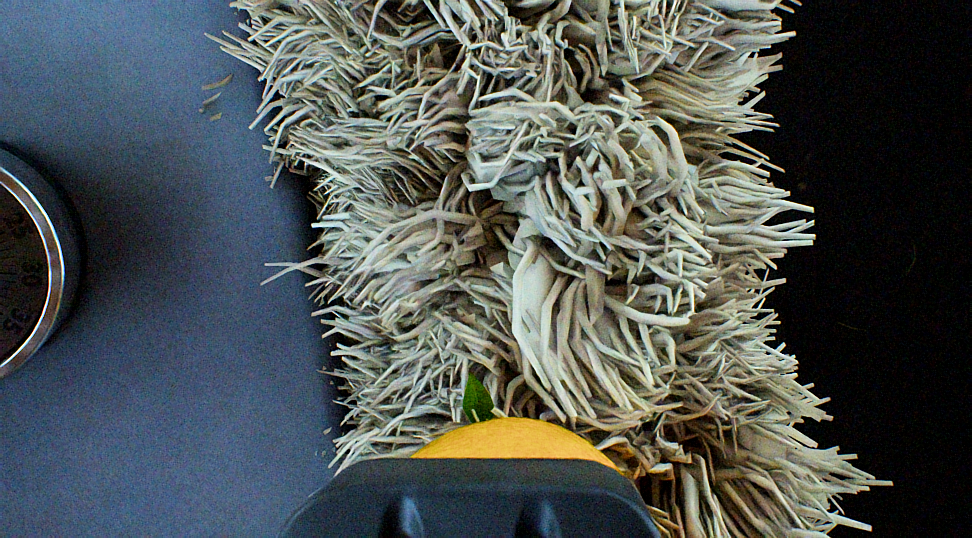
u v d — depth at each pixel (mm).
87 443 360
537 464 153
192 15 347
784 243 314
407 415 334
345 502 134
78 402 358
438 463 154
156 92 348
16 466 357
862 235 1218
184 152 352
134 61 346
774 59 365
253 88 354
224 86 352
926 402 1263
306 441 374
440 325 334
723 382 313
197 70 349
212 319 362
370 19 313
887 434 1260
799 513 329
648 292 301
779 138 1183
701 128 330
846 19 1177
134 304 356
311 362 370
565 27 310
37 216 309
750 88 367
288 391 370
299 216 364
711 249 317
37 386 355
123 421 361
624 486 144
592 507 133
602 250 312
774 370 374
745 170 325
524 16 313
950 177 1227
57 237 311
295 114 348
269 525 376
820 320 1224
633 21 300
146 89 348
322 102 336
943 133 1218
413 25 310
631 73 315
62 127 345
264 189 359
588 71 311
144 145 350
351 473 145
